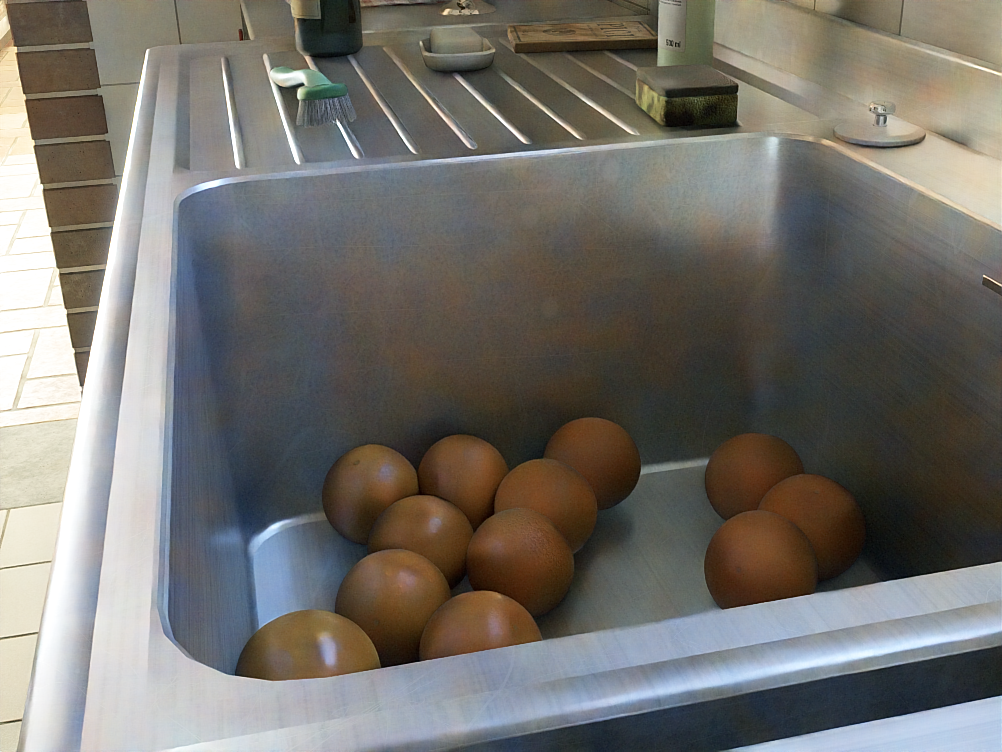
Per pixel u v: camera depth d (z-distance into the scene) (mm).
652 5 1474
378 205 888
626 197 932
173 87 1154
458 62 1198
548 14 1513
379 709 341
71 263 2034
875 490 881
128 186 836
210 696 348
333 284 902
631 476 937
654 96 992
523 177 906
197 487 588
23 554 2052
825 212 920
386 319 923
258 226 873
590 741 340
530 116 1035
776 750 322
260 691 350
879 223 846
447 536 828
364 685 351
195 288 836
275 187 866
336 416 942
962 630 365
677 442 1025
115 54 1917
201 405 712
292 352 915
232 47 1352
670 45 1113
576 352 971
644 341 982
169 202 804
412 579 767
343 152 939
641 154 922
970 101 870
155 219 770
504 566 801
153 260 698
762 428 1026
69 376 2712
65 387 2659
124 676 357
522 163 902
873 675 356
